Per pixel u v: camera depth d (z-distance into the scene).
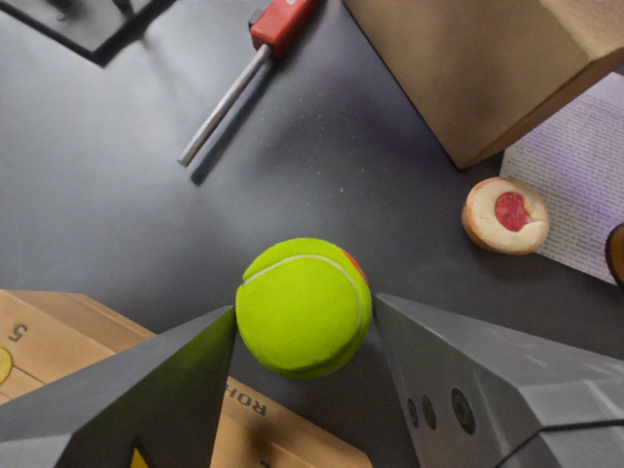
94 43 0.231
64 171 0.209
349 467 0.146
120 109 0.228
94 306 0.175
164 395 0.063
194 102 0.236
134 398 0.052
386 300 0.112
